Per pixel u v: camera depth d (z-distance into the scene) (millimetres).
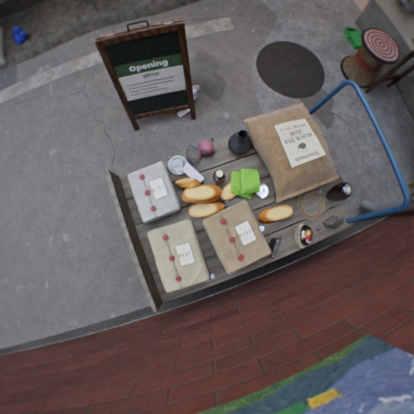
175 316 1187
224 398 428
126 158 1760
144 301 1625
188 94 1547
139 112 1620
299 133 994
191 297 1465
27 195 1668
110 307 1601
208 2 1965
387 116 1834
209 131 1790
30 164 1705
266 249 980
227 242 979
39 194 1678
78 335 1333
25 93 1791
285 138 984
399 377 286
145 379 606
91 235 1666
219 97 1826
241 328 766
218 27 1920
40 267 1598
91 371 750
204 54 1879
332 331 523
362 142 1797
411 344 341
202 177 1123
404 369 296
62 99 1802
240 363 548
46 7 1871
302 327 609
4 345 1467
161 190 1041
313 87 1850
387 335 404
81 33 1897
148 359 745
